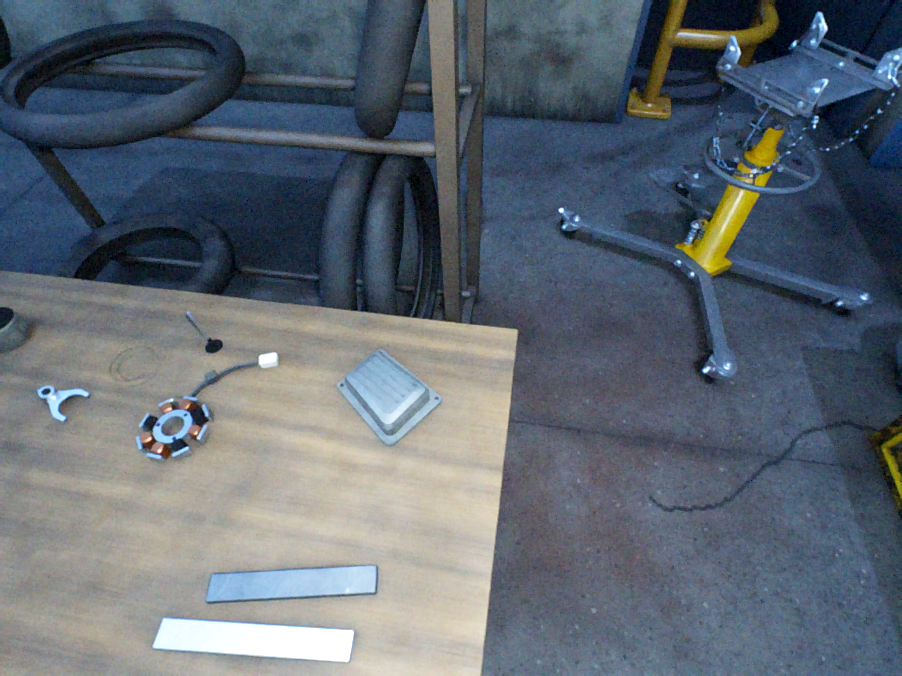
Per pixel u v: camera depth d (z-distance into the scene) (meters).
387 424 0.612
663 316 1.778
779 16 3.090
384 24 0.726
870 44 2.299
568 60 2.399
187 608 0.514
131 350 0.727
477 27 1.091
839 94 1.257
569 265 1.950
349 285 1.185
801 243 2.003
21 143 2.604
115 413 0.661
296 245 2.057
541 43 2.359
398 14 0.718
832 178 2.271
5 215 2.223
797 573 1.245
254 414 0.656
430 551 0.544
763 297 1.825
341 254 1.147
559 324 1.764
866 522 1.319
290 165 2.425
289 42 2.551
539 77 2.484
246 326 0.751
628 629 1.177
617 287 1.871
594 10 2.216
